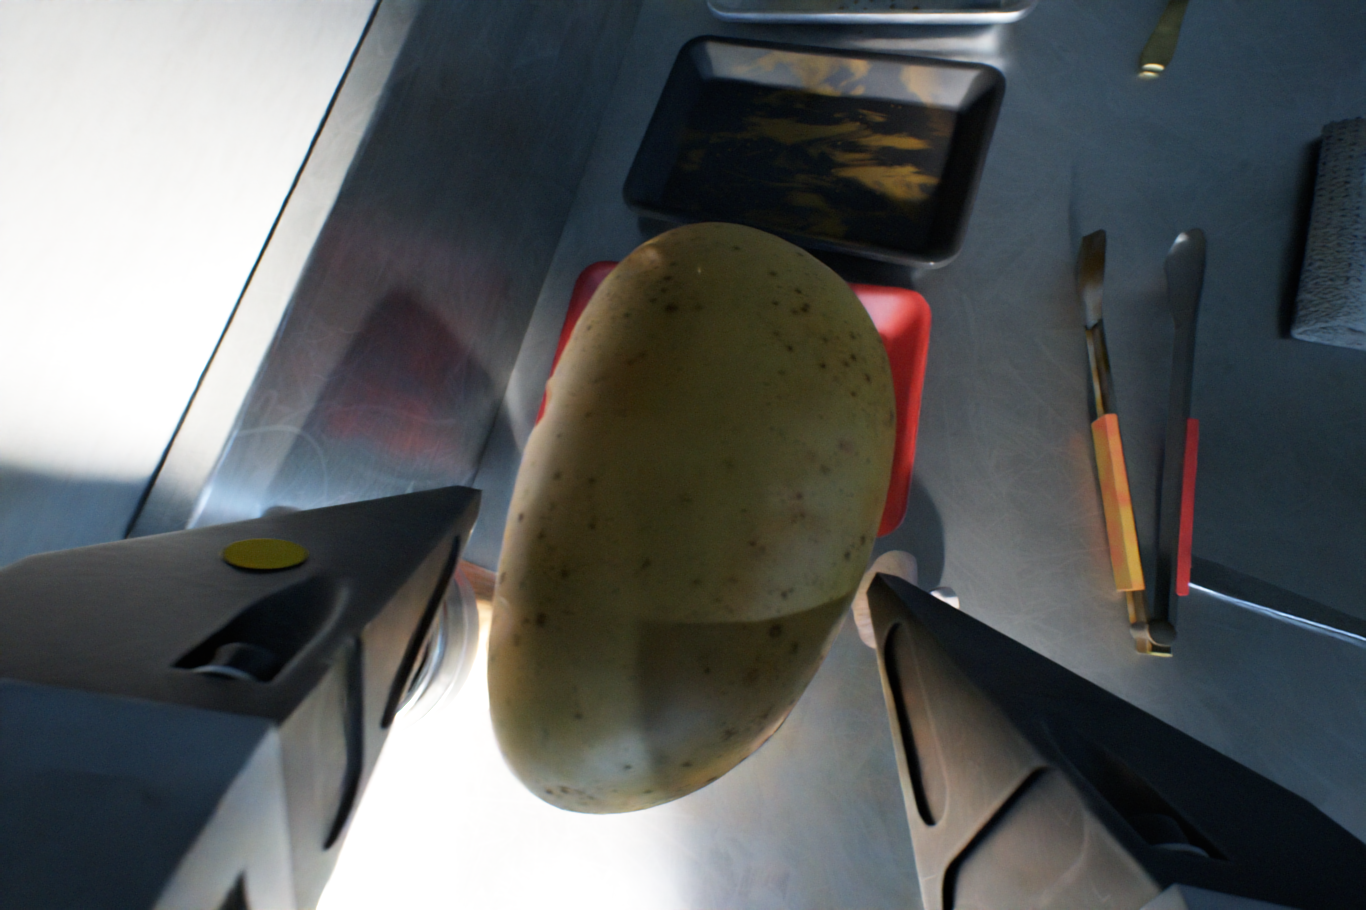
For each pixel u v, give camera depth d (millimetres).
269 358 292
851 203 482
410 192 355
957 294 449
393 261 353
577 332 121
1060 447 408
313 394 320
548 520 104
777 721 105
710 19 562
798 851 370
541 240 498
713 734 96
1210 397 400
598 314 117
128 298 262
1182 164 446
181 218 275
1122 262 434
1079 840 64
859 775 376
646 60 562
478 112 396
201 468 279
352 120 323
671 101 517
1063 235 447
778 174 501
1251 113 448
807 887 365
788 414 103
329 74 329
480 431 471
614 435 103
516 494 114
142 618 58
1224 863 60
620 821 392
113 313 258
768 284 112
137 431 276
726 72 533
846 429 106
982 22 488
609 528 99
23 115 223
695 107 534
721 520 97
